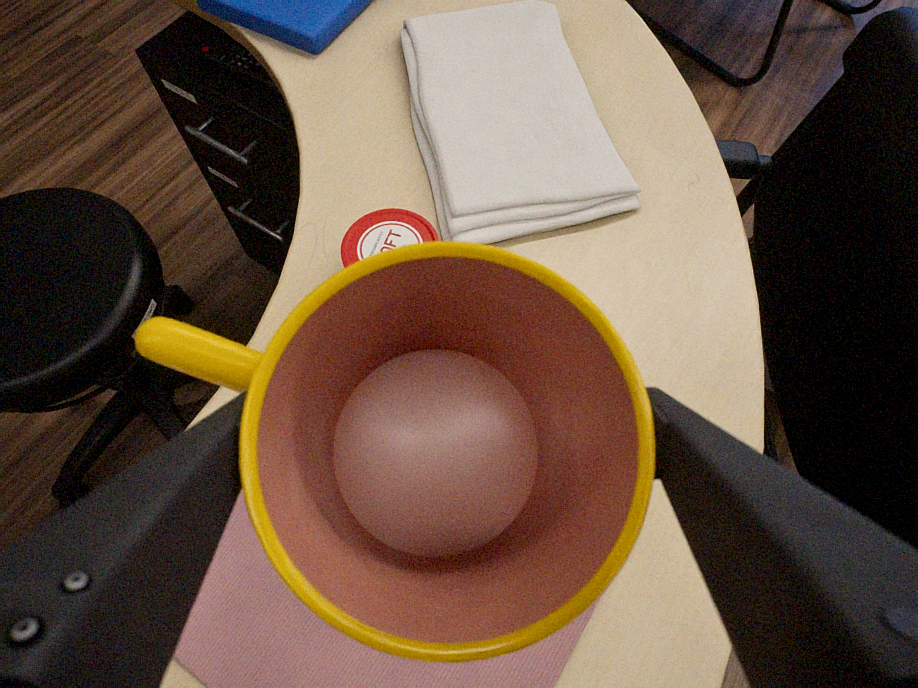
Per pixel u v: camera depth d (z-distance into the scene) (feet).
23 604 0.229
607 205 1.902
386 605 0.420
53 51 6.154
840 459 1.887
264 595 1.417
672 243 1.876
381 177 2.034
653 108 2.154
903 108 1.774
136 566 0.268
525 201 1.870
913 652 0.205
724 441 0.352
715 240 1.877
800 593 0.242
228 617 1.397
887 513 1.688
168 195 5.209
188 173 5.323
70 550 0.259
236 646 1.368
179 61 2.939
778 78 5.691
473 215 1.875
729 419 1.604
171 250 4.931
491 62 2.191
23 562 0.252
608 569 0.381
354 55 2.330
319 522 0.495
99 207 2.962
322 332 0.449
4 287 2.743
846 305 1.927
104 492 0.306
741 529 0.290
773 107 5.515
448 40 2.246
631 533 0.386
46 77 5.970
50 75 5.982
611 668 1.340
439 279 0.463
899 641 0.209
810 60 5.796
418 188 2.007
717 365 1.678
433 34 2.258
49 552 0.258
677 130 2.100
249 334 4.543
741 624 0.291
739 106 5.532
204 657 1.360
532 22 2.275
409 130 2.134
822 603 0.230
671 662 1.343
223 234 4.995
